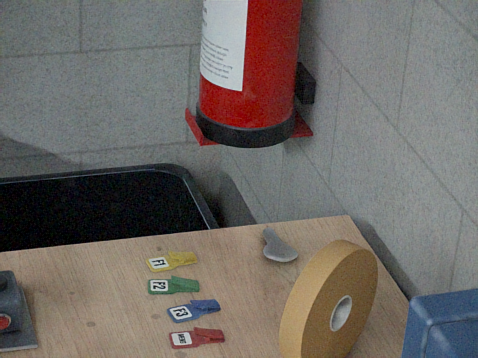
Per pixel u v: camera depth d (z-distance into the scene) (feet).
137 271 5.494
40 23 7.552
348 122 6.175
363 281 4.945
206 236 5.762
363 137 6.012
